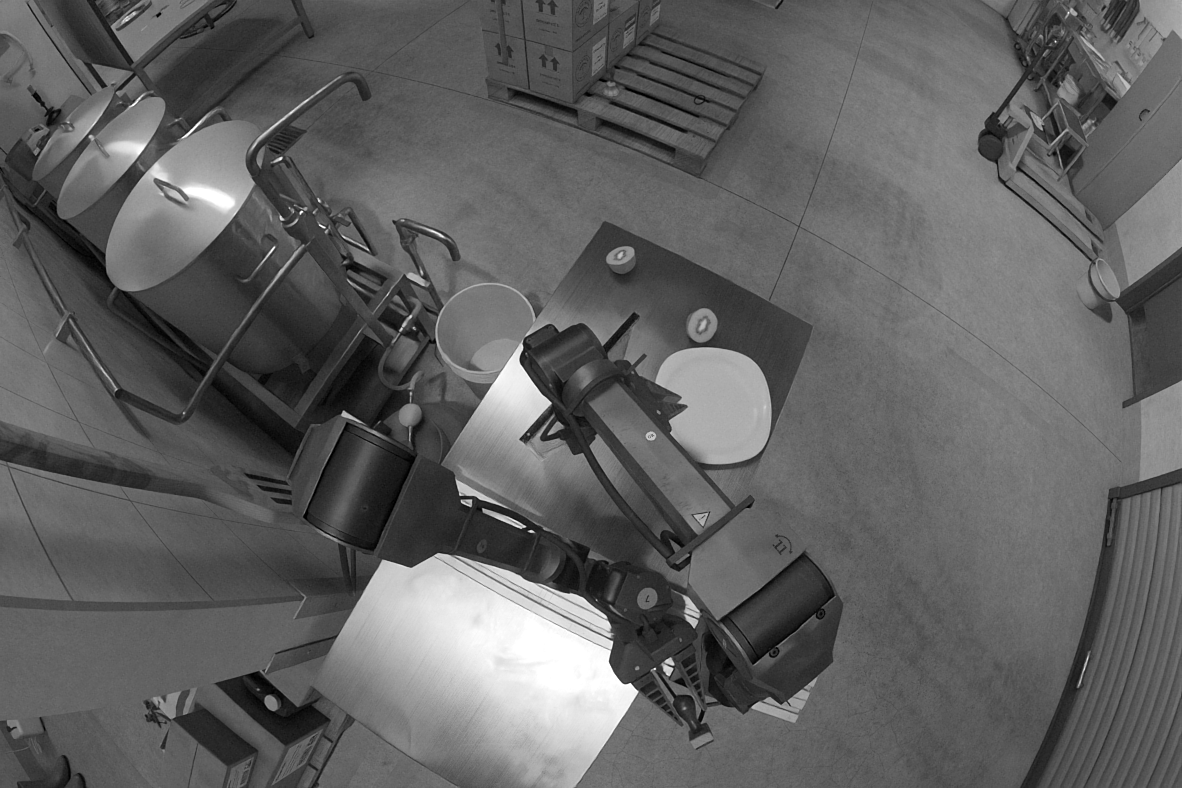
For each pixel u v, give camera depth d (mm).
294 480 342
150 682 320
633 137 2154
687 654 542
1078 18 2227
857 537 1568
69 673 209
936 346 1823
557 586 498
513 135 2187
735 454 751
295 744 1014
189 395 1248
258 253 934
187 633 369
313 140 2235
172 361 1509
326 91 675
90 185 894
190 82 2630
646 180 2084
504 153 2144
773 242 1978
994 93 2633
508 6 1684
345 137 2227
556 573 481
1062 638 1338
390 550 319
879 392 1752
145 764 1163
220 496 477
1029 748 1166
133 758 1161
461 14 2642
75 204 879
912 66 2608
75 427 452
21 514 230
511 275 1915
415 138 2198
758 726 1355
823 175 2130
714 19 2626
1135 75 1555
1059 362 1805
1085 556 1460
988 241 2045
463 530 372
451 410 1402
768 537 310
